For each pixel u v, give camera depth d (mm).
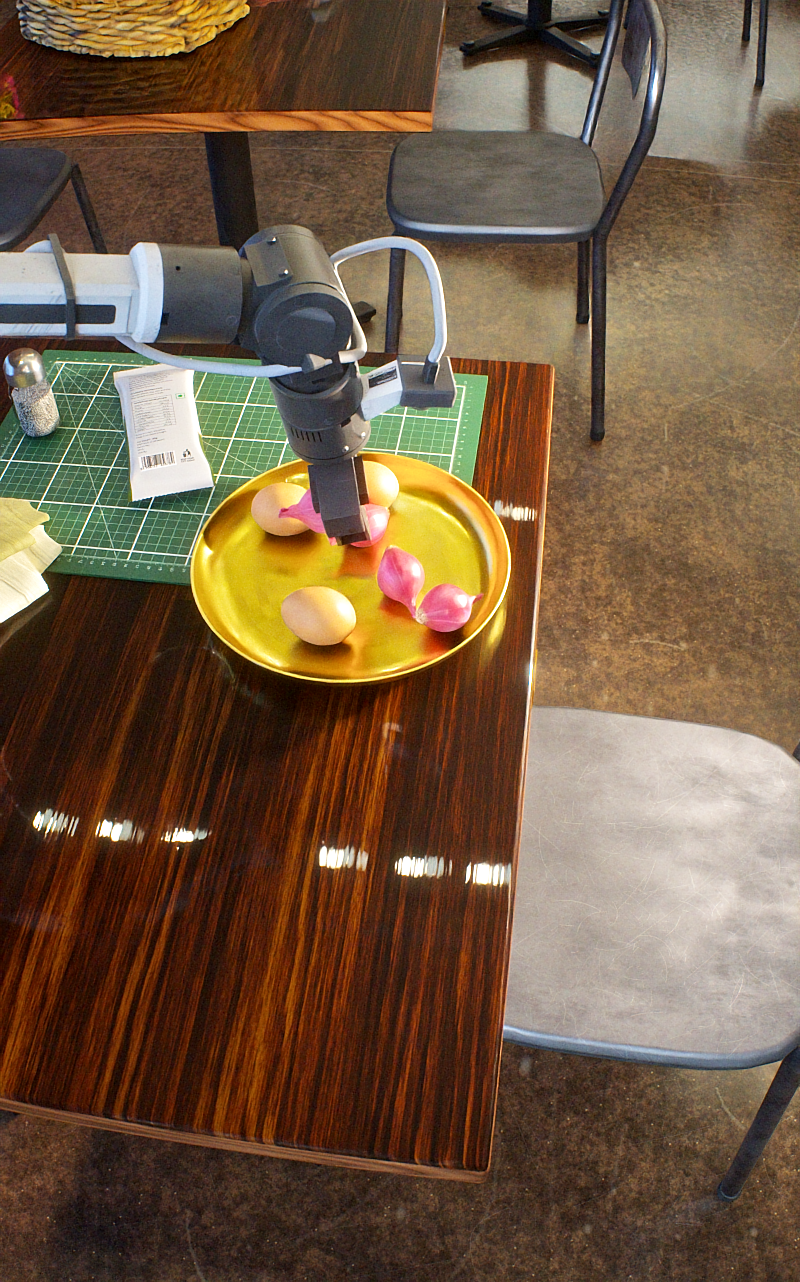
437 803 790
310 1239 1277
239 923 735
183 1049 681
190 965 717
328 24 1693
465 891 746
